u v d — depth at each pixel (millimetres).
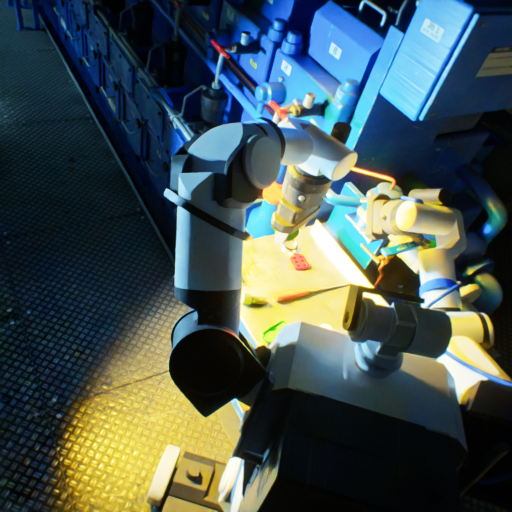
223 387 598
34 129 2995
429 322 599
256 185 646
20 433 1766
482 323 887
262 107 1537
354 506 505
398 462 549
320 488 503
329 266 1438
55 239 2420
